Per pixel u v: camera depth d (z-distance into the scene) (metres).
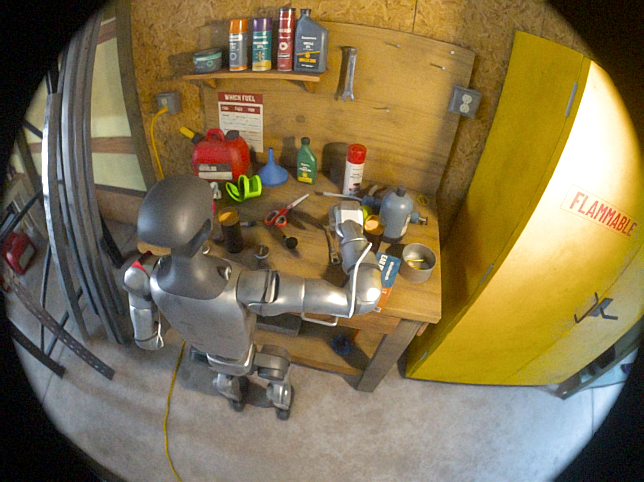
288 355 0.901
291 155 1.214
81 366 1.271
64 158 0.865
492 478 1.023
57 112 0.865
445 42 0.751
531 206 0.609
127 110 1.204
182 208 0.395
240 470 1.086
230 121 1.144
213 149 1.048
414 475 1.106
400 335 0.949
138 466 0.955
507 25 0.638
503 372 1.216
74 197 0.956
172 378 1.375
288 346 1.388
